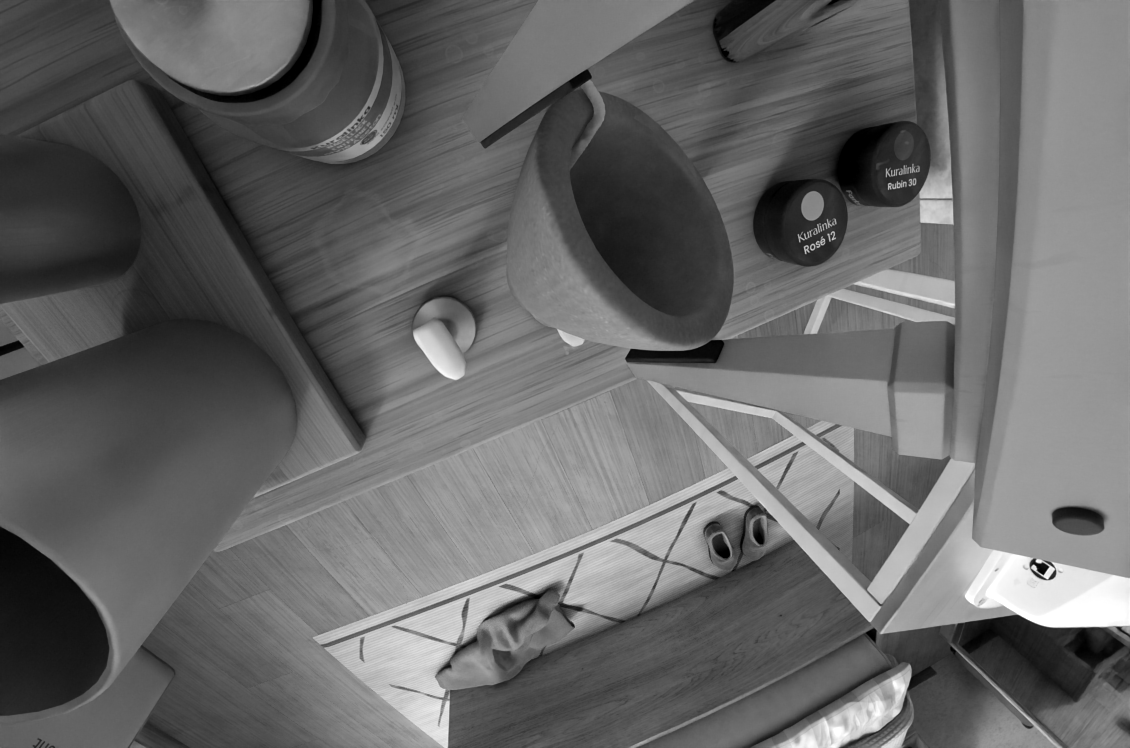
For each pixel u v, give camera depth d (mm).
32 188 100
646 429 1158
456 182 173
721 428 1216
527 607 1277
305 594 1130
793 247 190
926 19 210
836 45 182
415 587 1200
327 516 1052
